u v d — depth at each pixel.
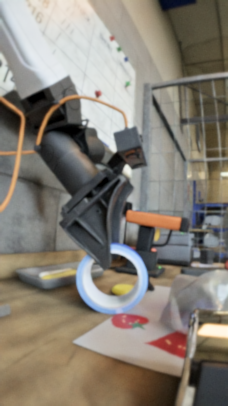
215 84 3.397
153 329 0.216
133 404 0.100
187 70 3.164
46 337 0.180
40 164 0.461
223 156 6.955
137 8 1.058
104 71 0.683
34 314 0.230
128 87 0.876
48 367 0.132
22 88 0.253
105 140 0.700
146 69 1.159
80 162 0.281
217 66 2.919
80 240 0.267
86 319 0.237
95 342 0.180
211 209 3.613
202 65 2.972
